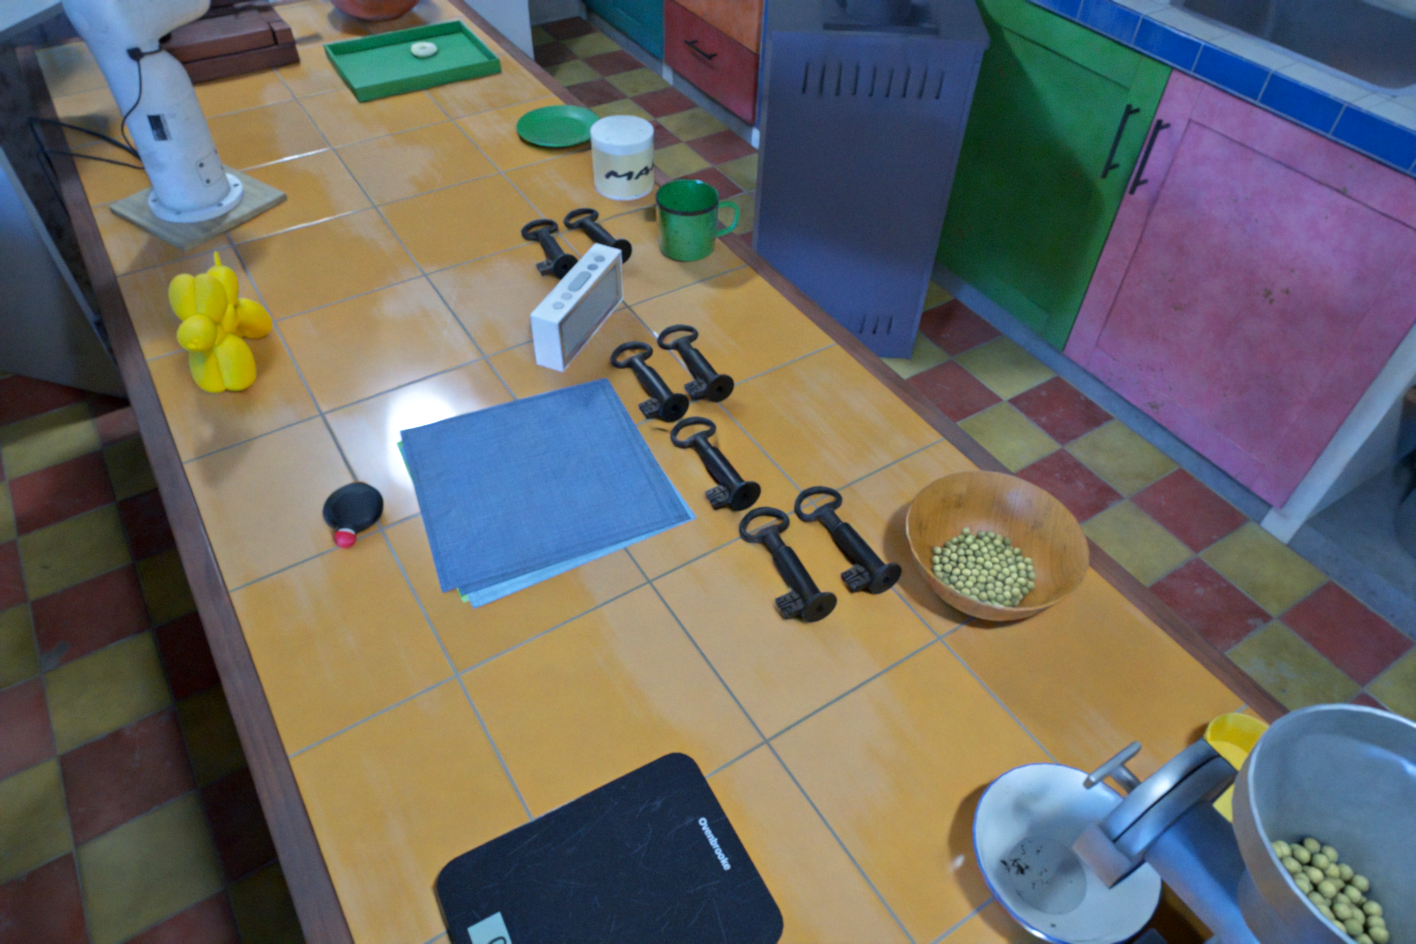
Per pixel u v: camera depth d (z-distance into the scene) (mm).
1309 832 524
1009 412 2410
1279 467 2044
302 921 697
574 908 691
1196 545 2121
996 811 741
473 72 1665
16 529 2062
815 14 1991
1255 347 1994
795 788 778
